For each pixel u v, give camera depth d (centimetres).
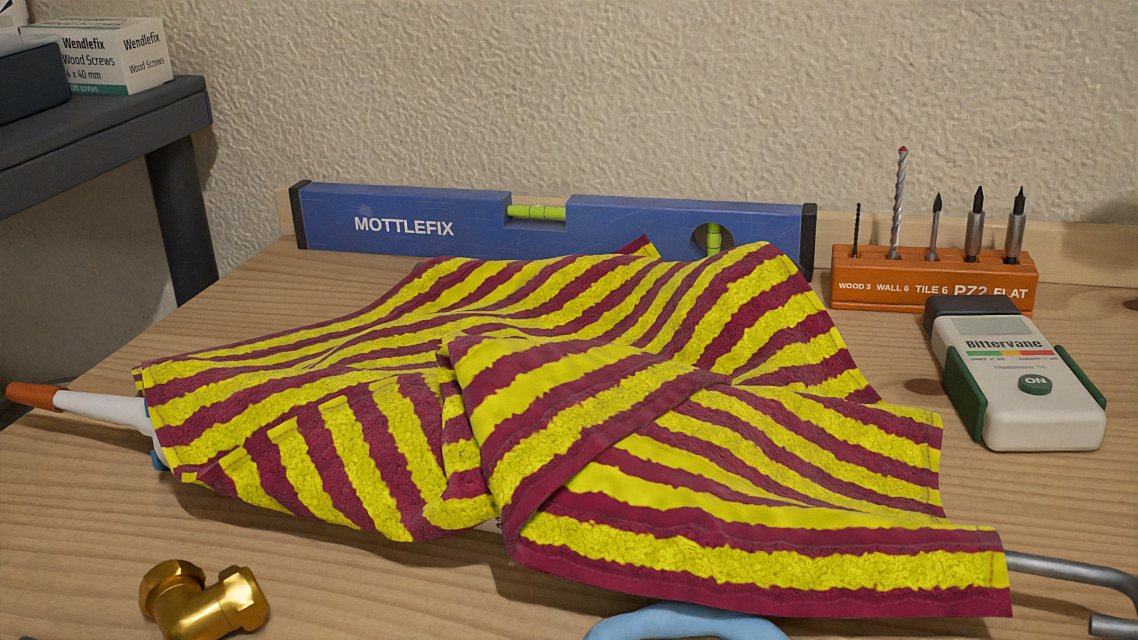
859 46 70.7
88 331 101.2
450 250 78.6
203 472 45.8
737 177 76.9
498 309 65.7
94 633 42.7
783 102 73.7
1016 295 64.6
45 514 50.6
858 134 73.2
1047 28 67.1
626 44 75.0
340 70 82.1
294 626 42.6
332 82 82.7
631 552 40.1
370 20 79.6
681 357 57.4
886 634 40.6
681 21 73.2
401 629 42.1
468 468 41.7
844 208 75.7
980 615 38.3
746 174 76.6
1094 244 68.1
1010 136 70.5
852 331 64.8
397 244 79.7
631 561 39.9
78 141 69.6
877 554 39.8
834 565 39.8
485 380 42.7
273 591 44.6
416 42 79.3
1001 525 46.5
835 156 74.3
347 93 82.8
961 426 54.2
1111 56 66.7
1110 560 44.0
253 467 45.7
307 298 73.4
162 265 95.3
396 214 78.6
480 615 42.7
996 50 68.5
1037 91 68.8
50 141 67.0
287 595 44.3
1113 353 60.7
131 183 92.3
